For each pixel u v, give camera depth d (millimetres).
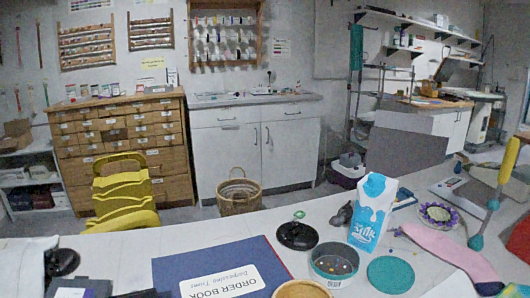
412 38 2649
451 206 524
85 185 1698
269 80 2316
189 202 2088
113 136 1647
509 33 2965
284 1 2166
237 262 387
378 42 2644
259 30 2095
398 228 461
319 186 2426
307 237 436
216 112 1836
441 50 2745
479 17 3190
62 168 1587
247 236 473
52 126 1476
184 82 2123
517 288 240
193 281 342
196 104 1755
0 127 1596
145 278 354
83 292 286
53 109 1429
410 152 1412
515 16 2772
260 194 1738
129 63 1908
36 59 1570
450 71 2845
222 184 1856
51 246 357
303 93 2131
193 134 1829
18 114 1630
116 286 327
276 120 2016
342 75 2590
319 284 277
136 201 946
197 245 443
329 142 2836
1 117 1565
